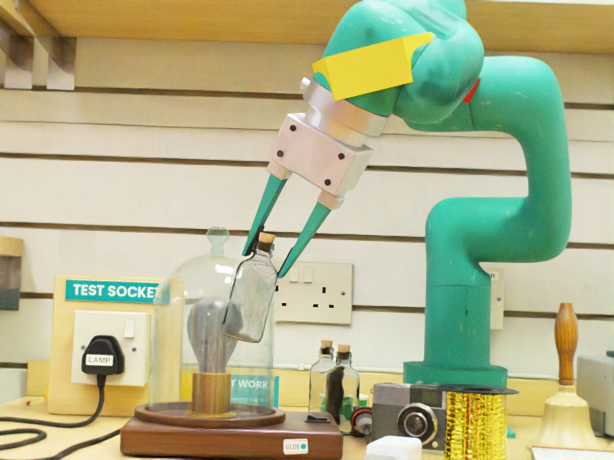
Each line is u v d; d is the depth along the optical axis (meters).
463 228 1.182
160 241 1.413
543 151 1.059
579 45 1.372
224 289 1.406
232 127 1.422
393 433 1.027
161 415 0.940
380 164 1.414
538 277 1.399
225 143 1.421
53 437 1.024
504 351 1.392
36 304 1.410
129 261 1.412
